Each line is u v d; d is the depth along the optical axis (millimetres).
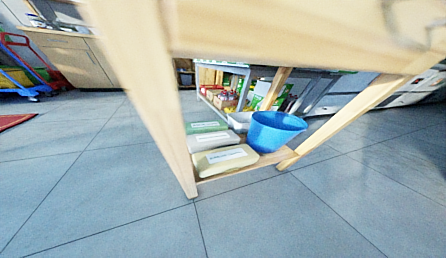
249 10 78
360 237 434
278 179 634
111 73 1681
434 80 1687
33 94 1255
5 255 338
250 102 1171
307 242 411
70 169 600
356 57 144
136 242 381
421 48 171
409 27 133
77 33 1303
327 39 113
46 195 485
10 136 788
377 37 130
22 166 596
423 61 202
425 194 616
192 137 480
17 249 350
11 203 452
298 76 681
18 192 488
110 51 81
